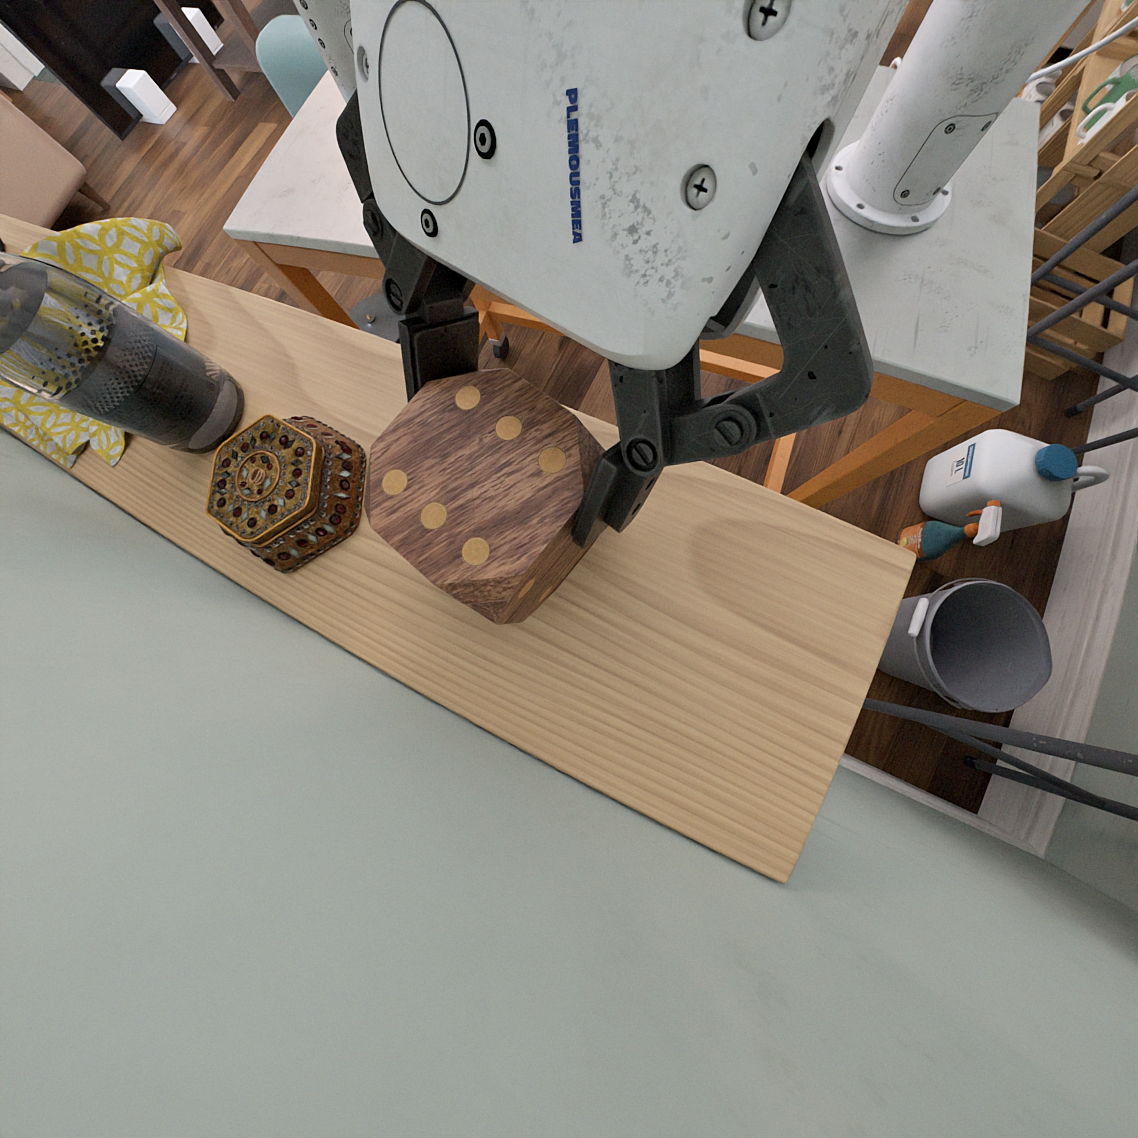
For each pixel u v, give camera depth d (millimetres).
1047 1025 134
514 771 165
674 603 186
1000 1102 89
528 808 142
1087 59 816
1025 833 767
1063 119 1022
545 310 77
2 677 79
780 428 77
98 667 100
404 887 86
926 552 884
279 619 199
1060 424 999
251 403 226
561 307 75
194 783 84
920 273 320
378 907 78
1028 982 165
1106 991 189
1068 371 1018
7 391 224
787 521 187
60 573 131
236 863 72
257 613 192
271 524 181
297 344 230
